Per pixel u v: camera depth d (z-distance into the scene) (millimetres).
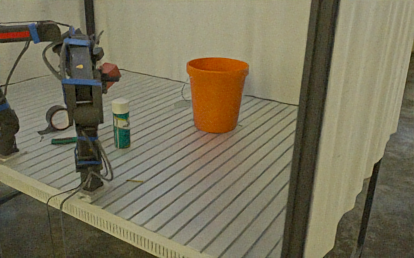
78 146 1163
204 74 1612
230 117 1717
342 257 2316
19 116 1858
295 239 866
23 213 2623
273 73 2137
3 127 1434
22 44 2346
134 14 2501
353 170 1159
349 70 842
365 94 1059
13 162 1446
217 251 1034
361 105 1059
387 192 2991
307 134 789
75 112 1005
